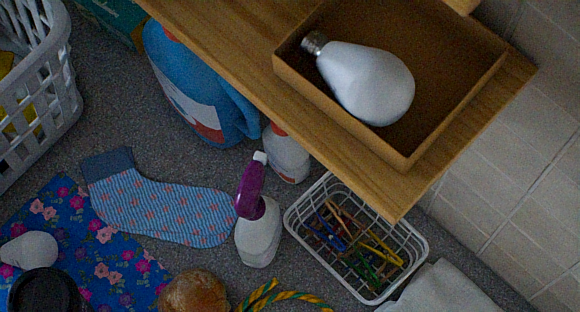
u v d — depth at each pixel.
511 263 1.116
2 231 1.215
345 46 0.642
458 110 0.654
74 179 1.236
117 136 1.253
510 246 1.071
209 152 1.244
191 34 0.695
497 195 0.973
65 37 1.012
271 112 0.678
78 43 1.293
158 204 1.216
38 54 0.992
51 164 1.242
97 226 1.215
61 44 1.013
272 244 1.141
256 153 0.982
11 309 1.027
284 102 0.678
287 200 1.224
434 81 0.680
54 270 1.050
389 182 0.660
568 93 0.690
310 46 0.658
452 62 0.684
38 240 1.151
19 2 1.116
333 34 0.691
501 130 0.836
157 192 1.221
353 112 0.634
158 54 1.058
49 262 1.163
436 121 0.671
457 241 1.206
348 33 0.691
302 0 0.702
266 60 0.688
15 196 1.230
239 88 0.694
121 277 1.196
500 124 0.828
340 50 0.639
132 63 1.283
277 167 1.194
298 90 0.675
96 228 1.214
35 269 1.051
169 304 1.129
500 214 1.012
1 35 1.294
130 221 1.210
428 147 0.661
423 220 1.215
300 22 0.697
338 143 0.669
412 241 1.207
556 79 0.687
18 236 1.213
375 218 1.216
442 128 0.651
